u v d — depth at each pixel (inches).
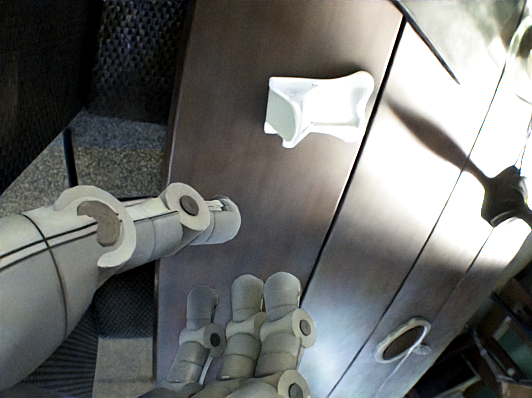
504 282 111.77
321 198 14.96
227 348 5.23
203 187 12.72
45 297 1.99
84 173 40.07
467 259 23.50
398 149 14.93
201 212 4.40
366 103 13.02
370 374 29.24
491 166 18.32
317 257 17.39
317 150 13.50
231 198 13.40
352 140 13.46
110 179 41.82
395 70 12.59
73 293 2.28
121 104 20.72
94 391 65.34
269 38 10.42
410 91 13.38
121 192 43.36
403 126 14.30
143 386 69.39
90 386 25.94
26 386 2.06
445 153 16.18
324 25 10.71
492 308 119.64
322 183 14.51
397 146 14.81
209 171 12.44
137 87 20.50
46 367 16.49
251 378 4.36
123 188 43.16
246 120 11.81
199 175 12.39
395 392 36.32
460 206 19.25
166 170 12.43
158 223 3.68
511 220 20.29
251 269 15.93
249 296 5.71
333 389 28.26
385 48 11.89
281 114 10.55
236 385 4.51
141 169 42.65
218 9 9.39
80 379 23.10
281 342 4.48
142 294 30.17
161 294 14.95
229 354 5.10
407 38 11.92
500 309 115.72
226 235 4.97
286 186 13.97
